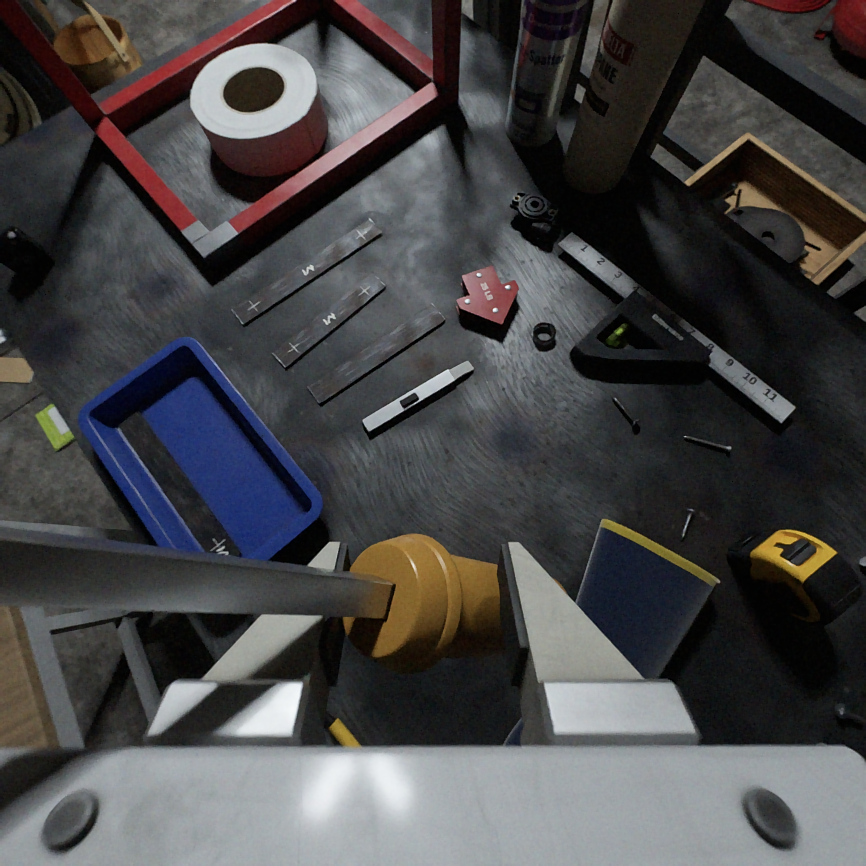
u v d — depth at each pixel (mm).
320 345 489
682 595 367
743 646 393
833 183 1601
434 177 547
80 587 61
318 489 444
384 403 467
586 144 477
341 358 483
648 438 448
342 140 568
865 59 1757
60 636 1263
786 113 1696
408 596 103
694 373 465
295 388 475
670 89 497
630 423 452
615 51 391
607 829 59
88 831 59
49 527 614
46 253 528
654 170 539
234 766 65
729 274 496
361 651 107
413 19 625
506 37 673
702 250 506
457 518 432
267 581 82
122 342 498
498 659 397
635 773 65
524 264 508
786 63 414
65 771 64
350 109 582
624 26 372
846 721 375
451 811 61
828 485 429
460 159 553
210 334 497
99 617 1067
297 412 468
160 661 1236
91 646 1253
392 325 492
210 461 453
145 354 493
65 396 482
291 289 506
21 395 1475
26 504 1372
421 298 501
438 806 61
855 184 1596
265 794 62
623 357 451
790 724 375
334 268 515
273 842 58
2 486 1391
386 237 525
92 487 1380
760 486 431
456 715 386
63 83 511
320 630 101
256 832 59
